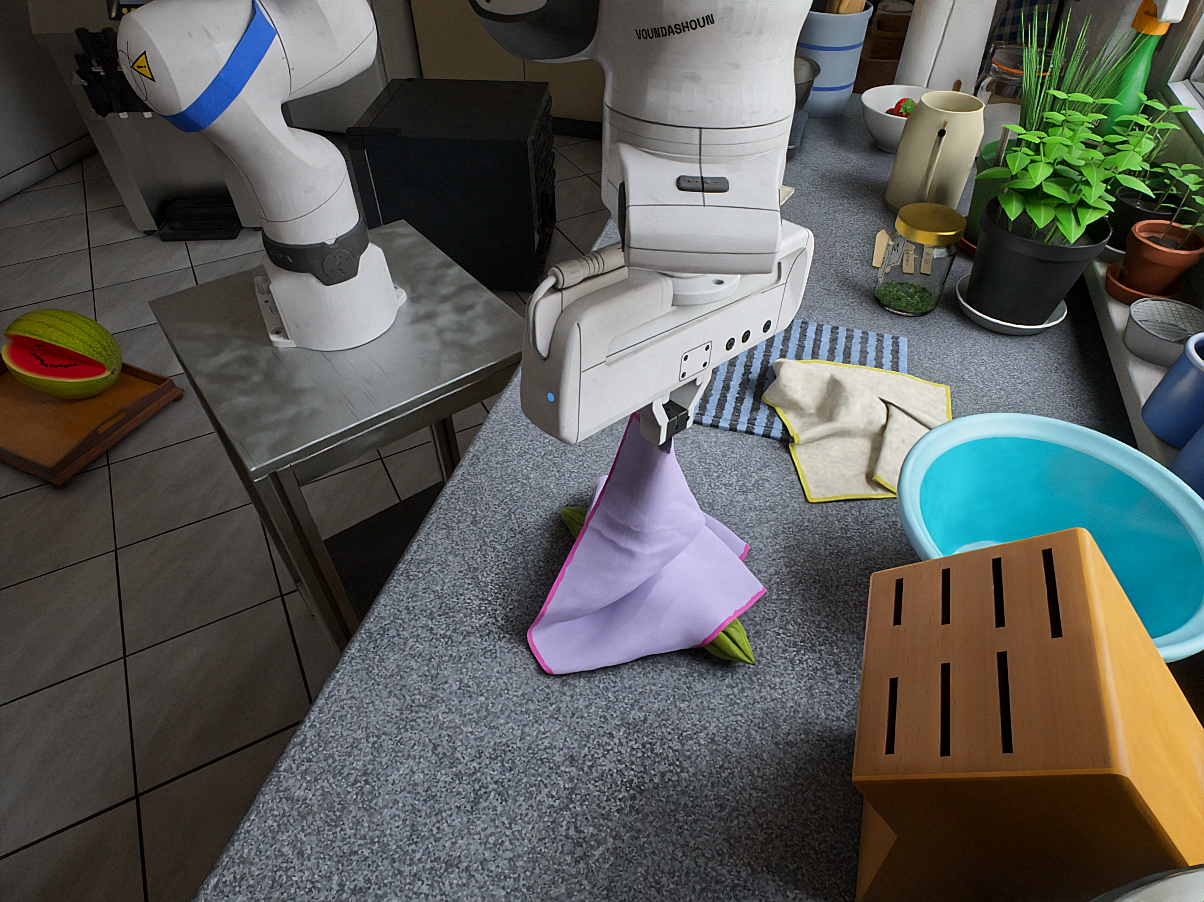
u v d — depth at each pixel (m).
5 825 1.242
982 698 0.289
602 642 0.512
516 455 0.660
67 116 3.041
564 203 2.861
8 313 2.317
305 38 0.720
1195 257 0.705
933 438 0.532
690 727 0.482
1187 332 0.667
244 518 1.722
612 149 0.326
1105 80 0.732
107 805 1.265
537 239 2.316
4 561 1.632
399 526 1.385
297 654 1.473
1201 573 0.462
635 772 0.461
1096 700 0.261
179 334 0.953
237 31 0.681
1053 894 0.313
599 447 0.668
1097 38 1.022
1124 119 0.872
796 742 0.475
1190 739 0.340
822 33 1.137
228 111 0.708
